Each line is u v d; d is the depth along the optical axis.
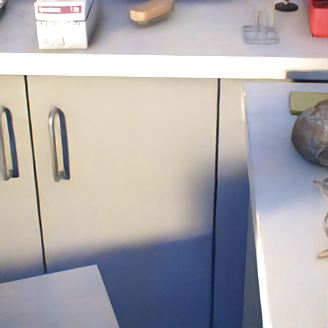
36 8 1.097
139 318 1.371
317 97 0.941
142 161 1.212
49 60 1.115
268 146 0.829
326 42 1.153
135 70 1.115
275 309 0.575
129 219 1.268
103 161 1.216
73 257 1.313
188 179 1.224
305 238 0.663
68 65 1.117
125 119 1.177
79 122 1.185
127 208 1.257
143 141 1.194
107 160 1.215
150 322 1.374
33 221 1.281
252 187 0.762
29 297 0.806
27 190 1.251
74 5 1.091
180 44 1.147
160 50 1.122
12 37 1.180
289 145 0.831
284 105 0.932
